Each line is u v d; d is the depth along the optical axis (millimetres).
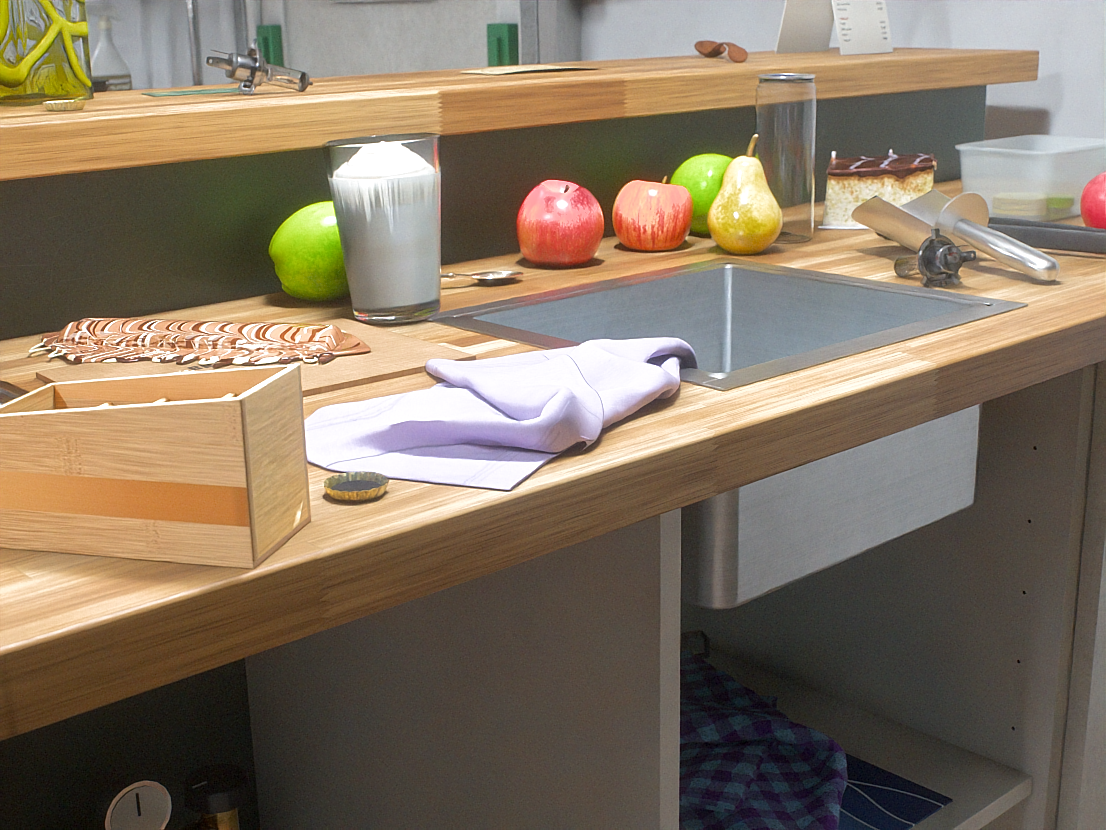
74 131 1032
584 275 1281
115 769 1223
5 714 565
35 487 650
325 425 827
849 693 1412
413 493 727
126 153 1061
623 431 822
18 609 596
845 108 1703
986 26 1999
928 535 1306
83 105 1122
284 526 661
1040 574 1227
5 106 1190
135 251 1147
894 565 1341
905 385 932
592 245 1306
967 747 1319
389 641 1103
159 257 1161
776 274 1267
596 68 1556
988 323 1067
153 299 1165
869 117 1736
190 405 619
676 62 1657
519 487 732
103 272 1132
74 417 635
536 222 1293
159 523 639
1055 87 1941
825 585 1408
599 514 766
